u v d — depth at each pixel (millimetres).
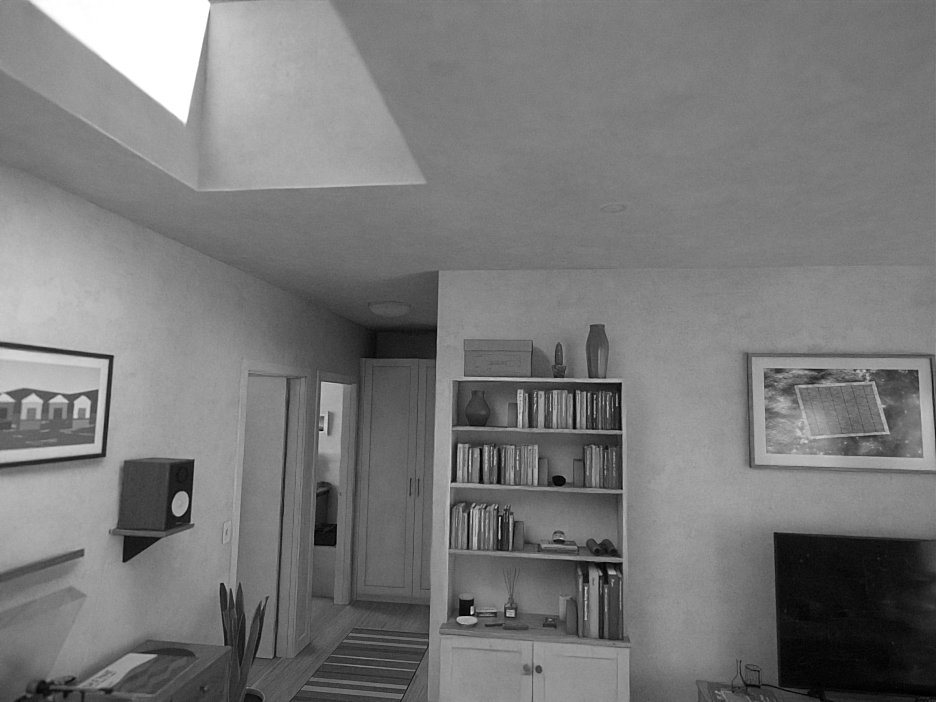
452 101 1489
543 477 2952
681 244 2722
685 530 3024
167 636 2802
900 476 2914
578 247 2809
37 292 2074
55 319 2150
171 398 2819
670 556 3021
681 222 2405
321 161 2102
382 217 2421
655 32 1201
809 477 2970
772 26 1175
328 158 2100
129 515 2434
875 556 2686
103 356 2339
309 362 4459
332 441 7809
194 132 2141
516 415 3002
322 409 7874
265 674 3917
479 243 2776
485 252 2935
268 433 4323
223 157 2157
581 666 2716
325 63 2141
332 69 2134
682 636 2974
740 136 1645
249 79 2176
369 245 2850
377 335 6215
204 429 3094
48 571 2128
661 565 3022
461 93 1450
